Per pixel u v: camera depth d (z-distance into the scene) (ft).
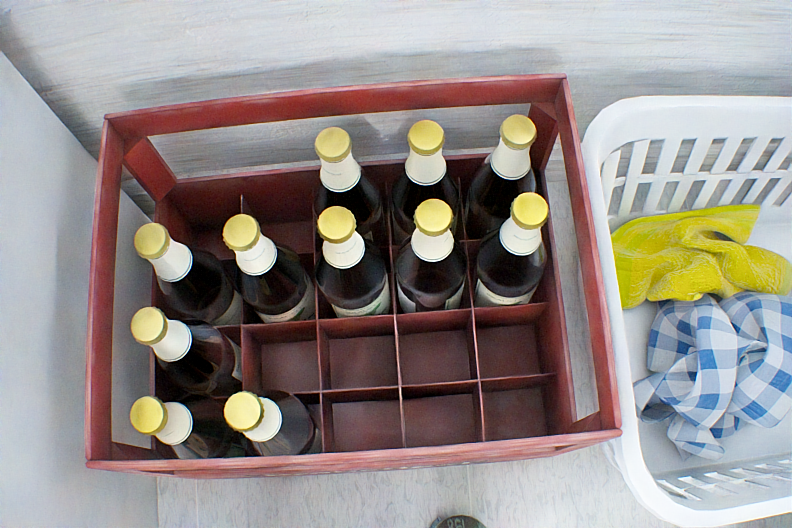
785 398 2.226
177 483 2.548
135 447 1.938
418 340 2.640
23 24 1.651
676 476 2.412
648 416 2.423
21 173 1.698
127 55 1.871
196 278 2.101
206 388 2.197
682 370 2.317
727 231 2.624
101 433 1.727
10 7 1.573
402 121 2.395
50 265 1.854
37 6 1.594
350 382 2.603
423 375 2.604
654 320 2.560
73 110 2.105
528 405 2.563
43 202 1.825
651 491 1.719
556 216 2.804
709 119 2.079
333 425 2.560
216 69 1.998
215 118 1.982
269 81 2.091
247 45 1.902
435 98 1.978
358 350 2.635
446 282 2.160
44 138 1.834
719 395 2.172
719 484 2.080
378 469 2.312
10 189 1.638
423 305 2.328
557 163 2.680
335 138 1.938
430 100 1.987
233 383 2.348
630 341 2.648
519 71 2.133
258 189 2.472
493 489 2.521
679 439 2.358
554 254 2.262
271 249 2.036
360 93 1.925
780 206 2.642
